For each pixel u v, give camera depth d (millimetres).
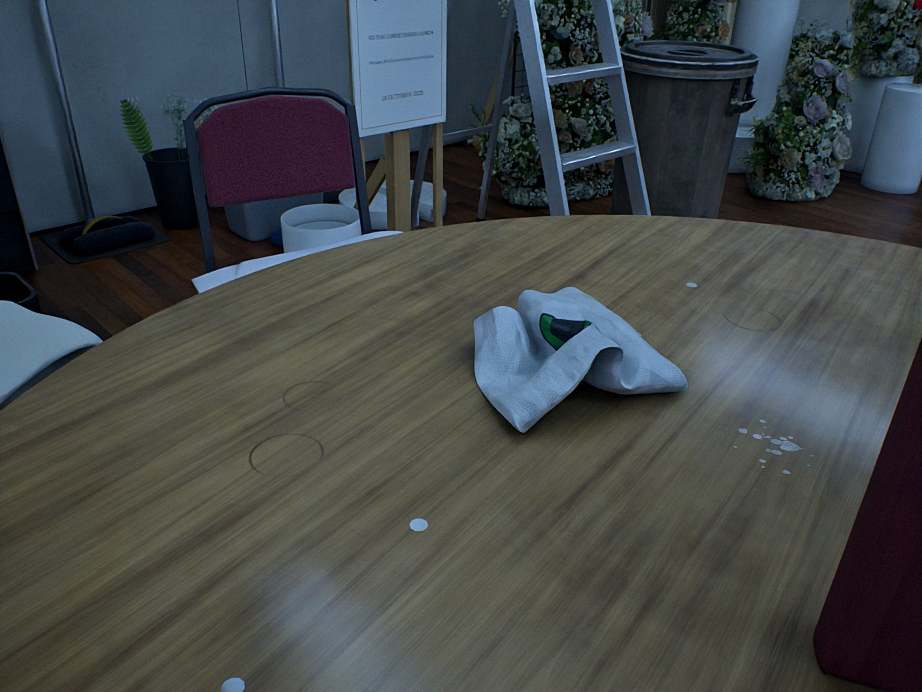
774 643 497
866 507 436
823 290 1003
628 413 731
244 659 473
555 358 719
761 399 761
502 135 3306
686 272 1042
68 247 3008
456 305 928
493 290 970
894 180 3856
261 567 542
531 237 1141
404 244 1100
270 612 506
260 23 3460
